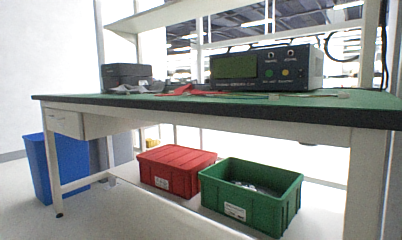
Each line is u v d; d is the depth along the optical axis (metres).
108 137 1.575
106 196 1.501
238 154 2.298
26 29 2.323
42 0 2.419
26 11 2.312
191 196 1.089
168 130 3.574
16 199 1.489
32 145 1.328
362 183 0.313
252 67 0.739
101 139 1.645
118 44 3.205
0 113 2.200
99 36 1.471
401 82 0.561
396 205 0.600
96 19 1.454
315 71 0.713
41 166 1.345
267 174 1.077
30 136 1.497
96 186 1.654
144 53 3.594
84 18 2.793
